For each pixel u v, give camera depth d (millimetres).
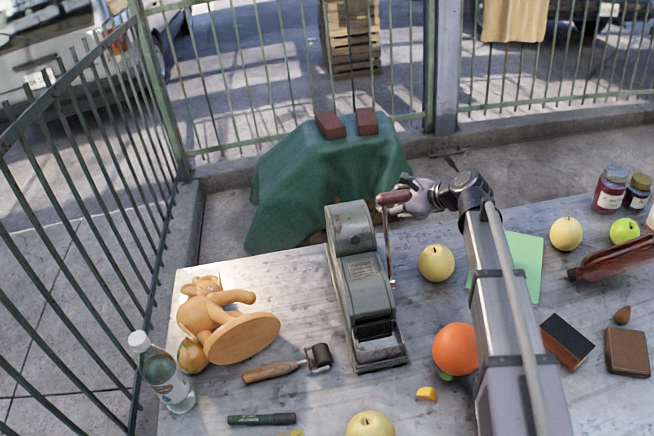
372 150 1993
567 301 862
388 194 815
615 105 3007
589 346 712
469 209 733
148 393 1480
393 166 1970
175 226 2285
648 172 2476
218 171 2696
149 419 1393
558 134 2925
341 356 828
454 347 687
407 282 964
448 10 2254
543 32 2446
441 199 848
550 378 448
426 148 2825
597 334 783
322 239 2207
